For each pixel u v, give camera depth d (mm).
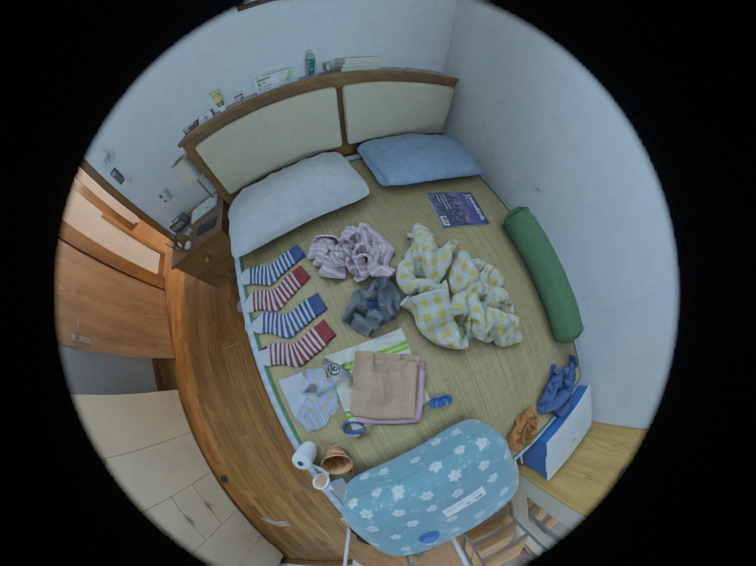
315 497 740
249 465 792
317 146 736
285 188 615
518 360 546
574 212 429
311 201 628
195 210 740
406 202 742
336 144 770
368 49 375
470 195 761
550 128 309
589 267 438
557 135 300
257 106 420
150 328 823
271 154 657
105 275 402
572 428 373
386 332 592
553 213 552
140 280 850
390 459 464
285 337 581
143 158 278
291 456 848
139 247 894
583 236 426
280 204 602
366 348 577
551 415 450
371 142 757
